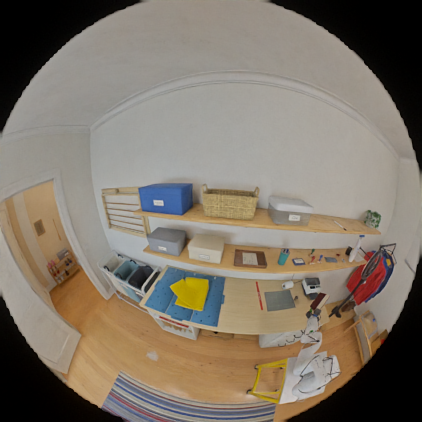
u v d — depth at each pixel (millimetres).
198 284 1061
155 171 985
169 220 1126
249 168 807
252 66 392
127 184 1109
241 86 575
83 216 1169
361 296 407
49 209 1190
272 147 709
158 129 842
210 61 395
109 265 1386
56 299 811
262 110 621
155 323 1263
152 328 1176
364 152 380
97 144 1033
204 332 1104
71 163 860
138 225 1198
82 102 410
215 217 723
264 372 516
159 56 297
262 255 877
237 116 686
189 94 680
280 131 647
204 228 1065
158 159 940
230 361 769
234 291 1023
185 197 769
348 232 467
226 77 546
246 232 984
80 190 1083
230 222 665
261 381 401
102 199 1231
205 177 908
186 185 765
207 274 1245
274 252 904
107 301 1385
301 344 701
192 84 627
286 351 702
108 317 1116
